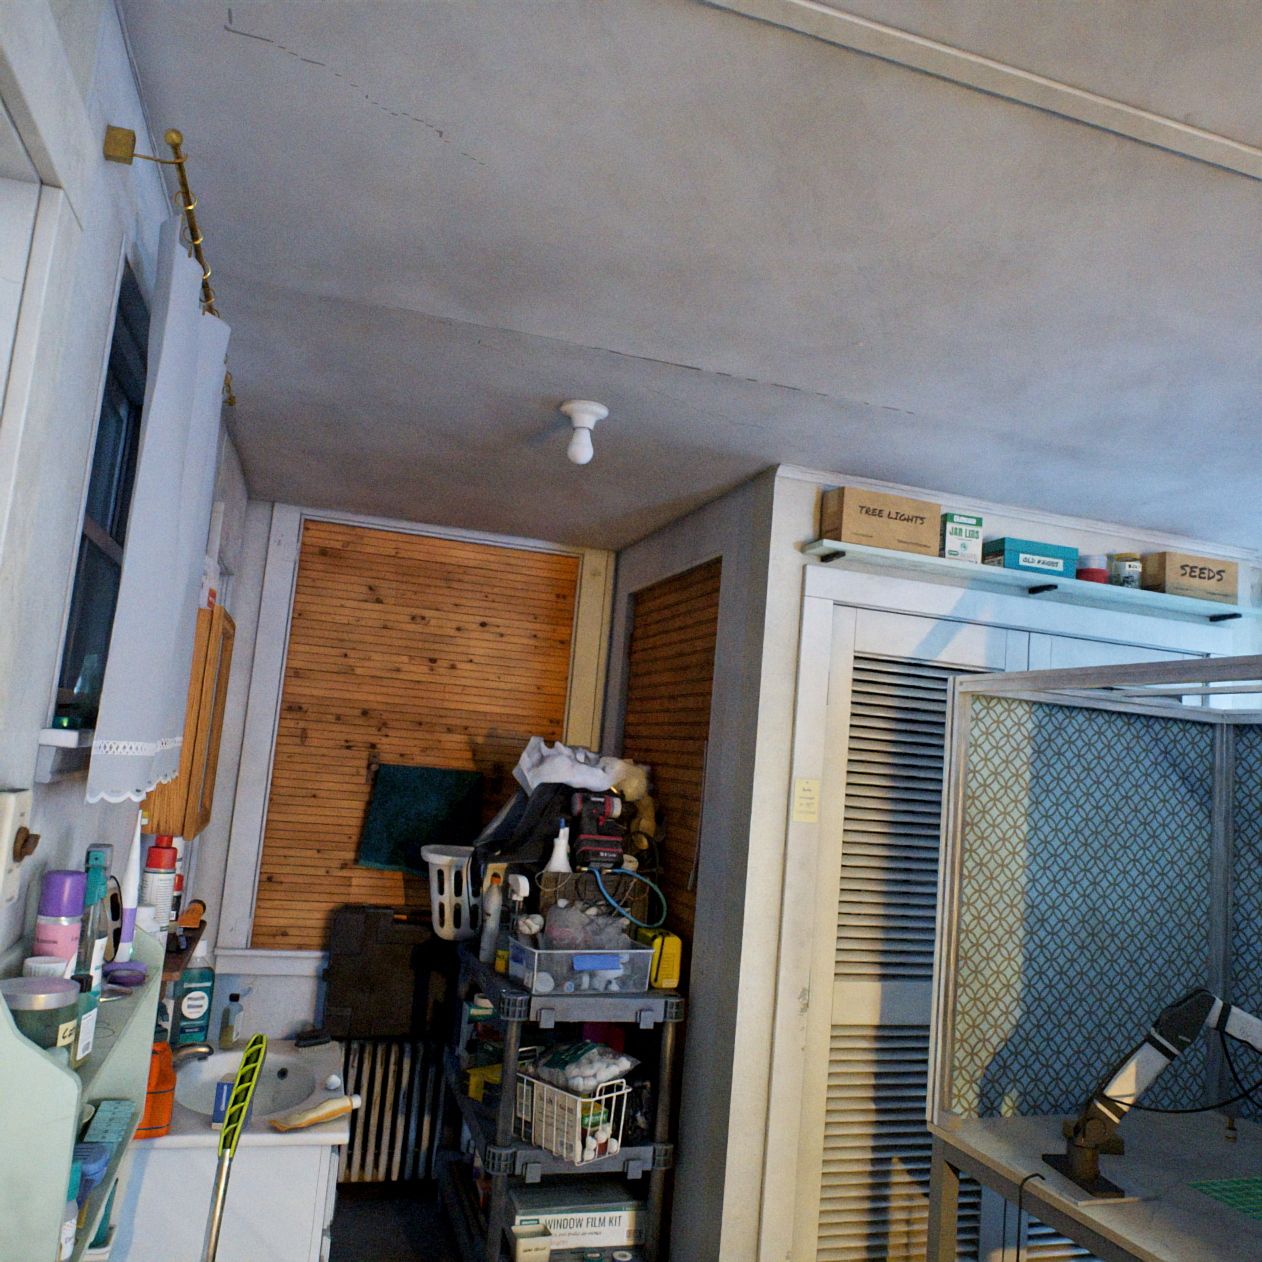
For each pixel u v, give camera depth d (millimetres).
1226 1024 2068
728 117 1308
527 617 4055
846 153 1362
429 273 1821
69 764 1377
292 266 1839
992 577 2891
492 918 3148
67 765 1366
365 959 3616
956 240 1556
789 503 2800
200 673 2230
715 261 1689
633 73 1238
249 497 3758
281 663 3765
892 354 1998
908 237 1560
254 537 3777
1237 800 2800
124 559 1289
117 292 1368
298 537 3814
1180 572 3037
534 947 2933
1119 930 2689
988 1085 2518
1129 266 1586
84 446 1313
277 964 3650
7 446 973
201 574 1988
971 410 2260
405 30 1196
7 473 971
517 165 1458
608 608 4149
